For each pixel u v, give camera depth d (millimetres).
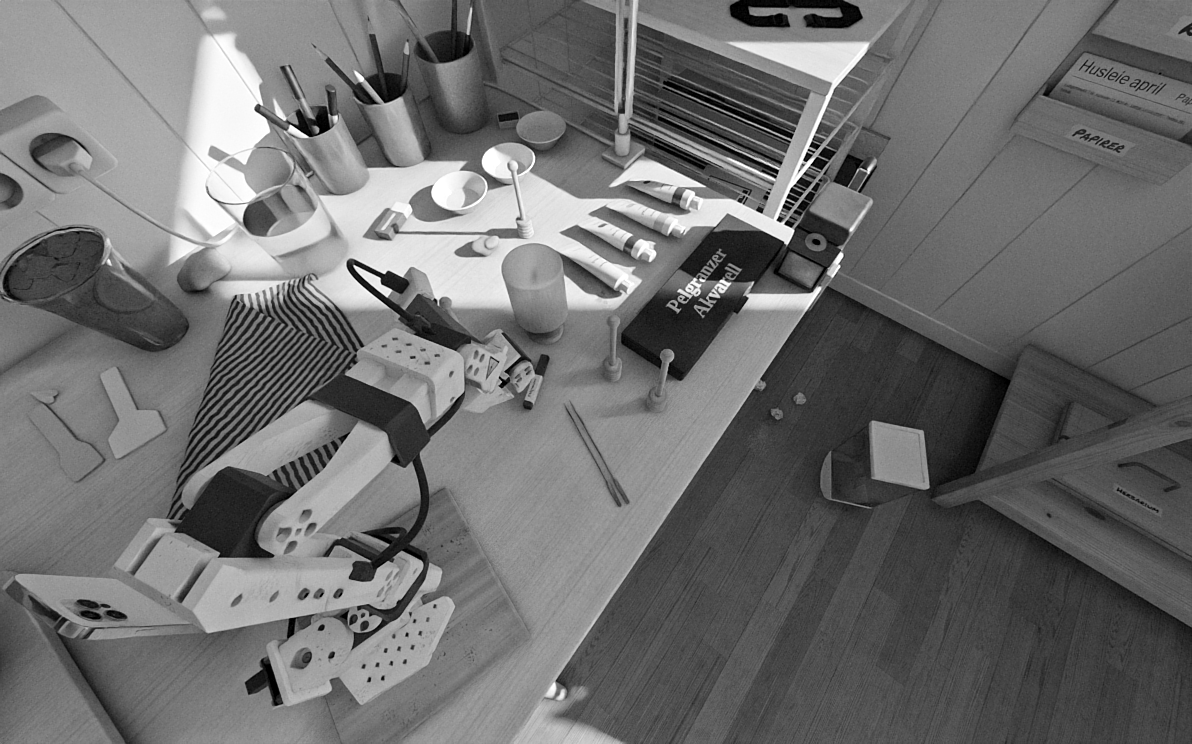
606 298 559
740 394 497
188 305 558
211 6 505
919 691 978
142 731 363
